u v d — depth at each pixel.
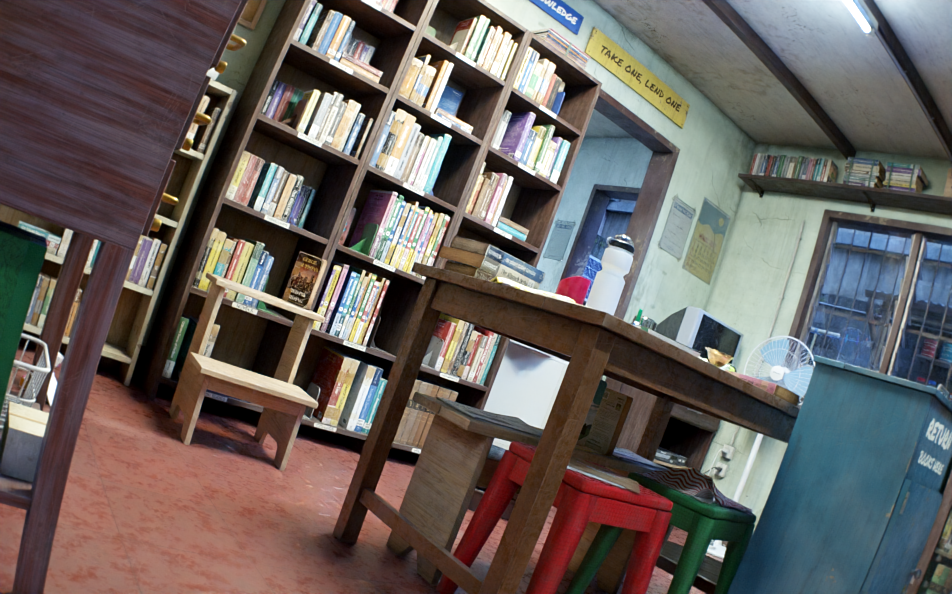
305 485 2.248
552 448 1.388
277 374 2.568
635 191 5.305
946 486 2.737
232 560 1.445
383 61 2.893
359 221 3.020
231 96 2.529
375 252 2.882
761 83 3.702
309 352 3.094
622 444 3.893
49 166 0.825
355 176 2.751
